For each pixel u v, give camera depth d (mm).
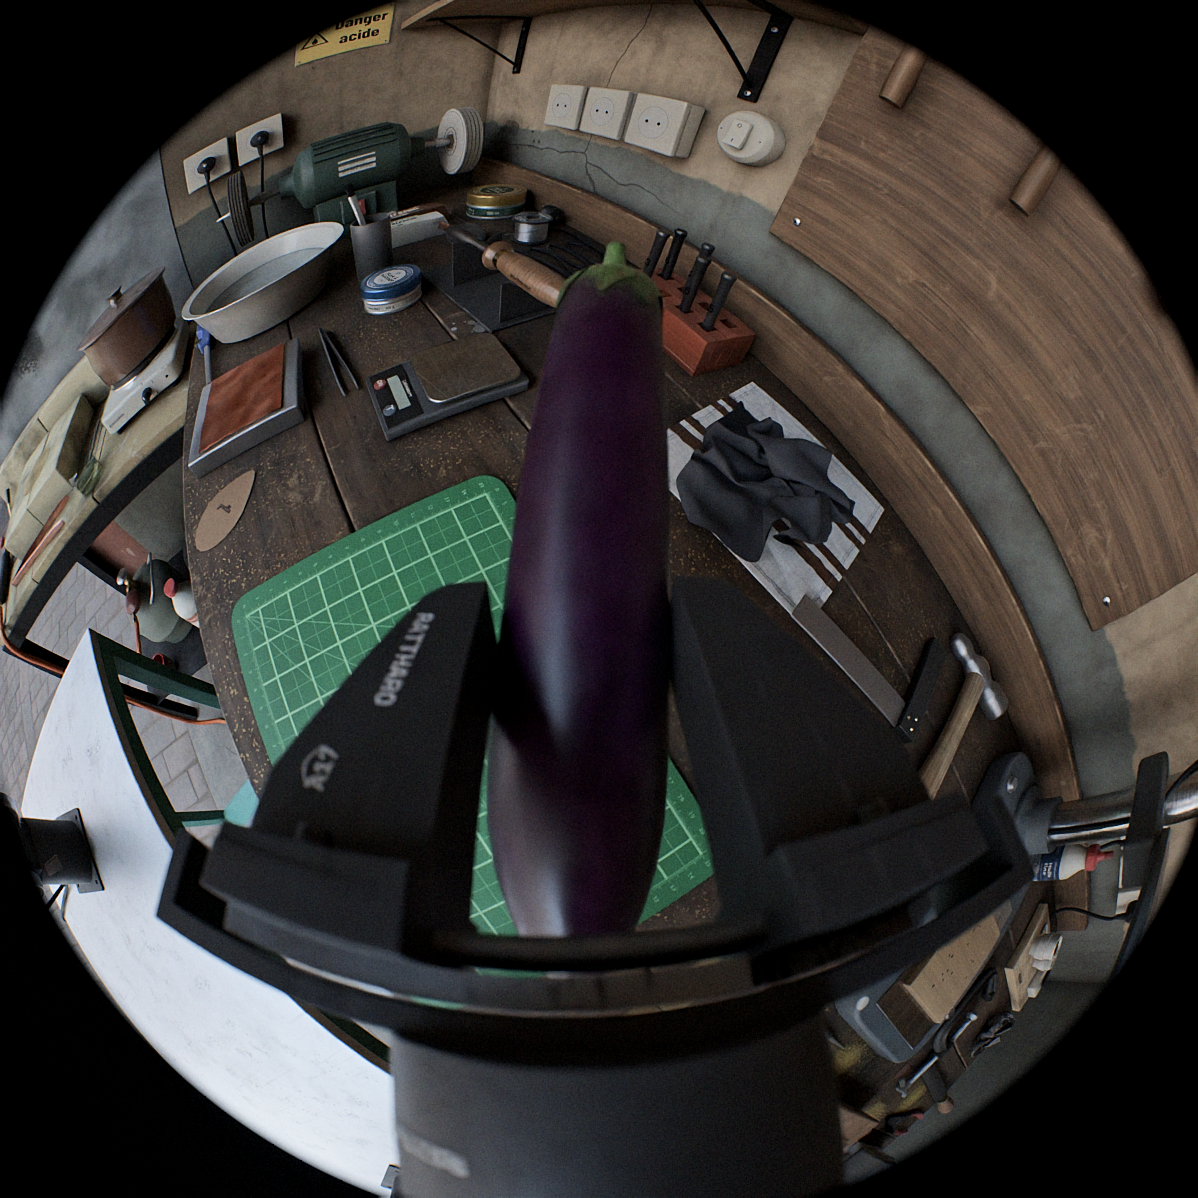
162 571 626
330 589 239
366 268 336
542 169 450
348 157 280
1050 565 238
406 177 472
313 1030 139
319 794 53
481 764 86
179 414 324
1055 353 140
